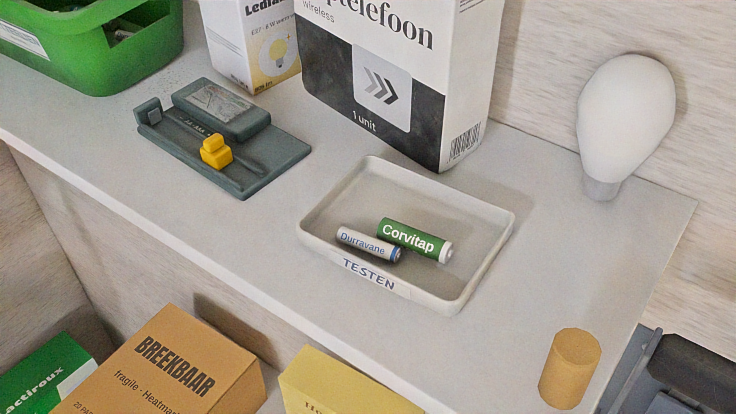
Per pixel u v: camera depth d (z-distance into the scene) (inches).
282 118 20.55
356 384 33.41
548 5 17.06
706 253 18.68
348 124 20.29
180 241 16.88
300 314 15.15
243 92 21.59
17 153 52.98
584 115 15.63
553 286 15.66
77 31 18.54
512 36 18.28
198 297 47.26
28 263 60.00
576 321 14.93
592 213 17.41
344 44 18.52
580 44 17.17
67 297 65.75
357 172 18.21
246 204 17.79
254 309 42.10
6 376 59.53
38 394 58.20
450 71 16.00
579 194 17.94
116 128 20.26
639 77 14.65
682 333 21.06
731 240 17.94
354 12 17.42
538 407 13.42
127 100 21.33
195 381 39.38
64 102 21.28
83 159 19.21
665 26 15.56
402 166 18.85
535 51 18.12
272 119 20.52
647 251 16.43
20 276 59.87
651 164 18.03
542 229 17.01
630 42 16.32
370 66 18.12
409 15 15.92
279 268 16.15
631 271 15.97
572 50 17.42
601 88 15.10
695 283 19.55
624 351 23.02
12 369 60.04
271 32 20.46
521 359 14.24
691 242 18.77
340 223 17.08
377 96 18.62
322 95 20.87
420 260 16.14
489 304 15.30
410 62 16.80
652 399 23.62
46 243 60.76
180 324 42.36
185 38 24.11
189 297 48.47
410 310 15.20
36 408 57.96
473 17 15.45
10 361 63.07
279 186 18.29
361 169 18.36
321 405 32.76
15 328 61.90
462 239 16.63
